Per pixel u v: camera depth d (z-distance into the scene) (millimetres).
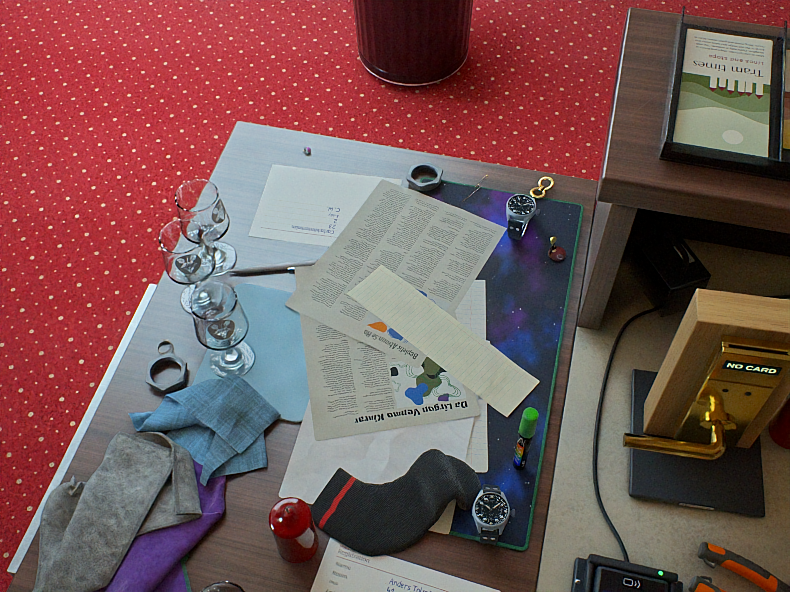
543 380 1185
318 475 1113
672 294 1204
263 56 2709
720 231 1293
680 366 990
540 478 1110
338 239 1329
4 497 1915
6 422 2017
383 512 1075
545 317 1242
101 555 1043
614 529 1066
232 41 2751
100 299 2205
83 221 2349
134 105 2596
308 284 1277
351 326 1235
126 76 2667
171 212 2362
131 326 1281
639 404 1154
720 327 918
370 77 2649
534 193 1377
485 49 2712
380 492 1087
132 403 1180
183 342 1232
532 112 2555
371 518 1069
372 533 1061
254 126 1470
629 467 1109
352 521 1072
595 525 1075
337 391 1179
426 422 1150
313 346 1219
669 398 1050
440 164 1415
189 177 2432
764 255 1302
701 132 992
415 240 1322
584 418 1157
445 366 1197
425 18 2381
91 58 2715
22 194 2406
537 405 1164
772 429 1128
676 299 1218
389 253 1311
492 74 2648
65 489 1073
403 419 1153
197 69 2680
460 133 2512
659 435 1128
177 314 1259
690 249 1224
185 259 1152
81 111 2585
